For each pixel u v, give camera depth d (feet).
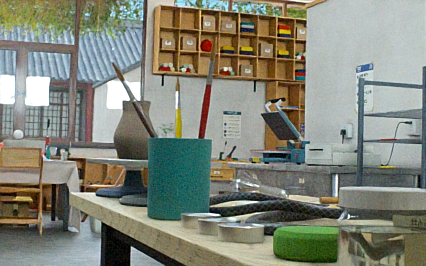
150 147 2.870
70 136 32.789
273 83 36.000
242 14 35.725
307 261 1.715
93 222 24.442
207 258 1.949
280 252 1.758
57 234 23.298
